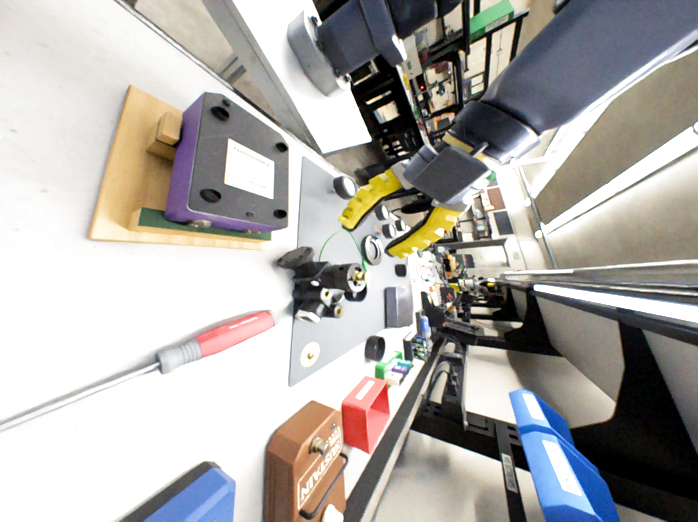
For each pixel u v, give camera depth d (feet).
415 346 1.862
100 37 0.501
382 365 1.352
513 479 1.016
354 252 1.403
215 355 0.585
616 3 0.193
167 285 0.522
